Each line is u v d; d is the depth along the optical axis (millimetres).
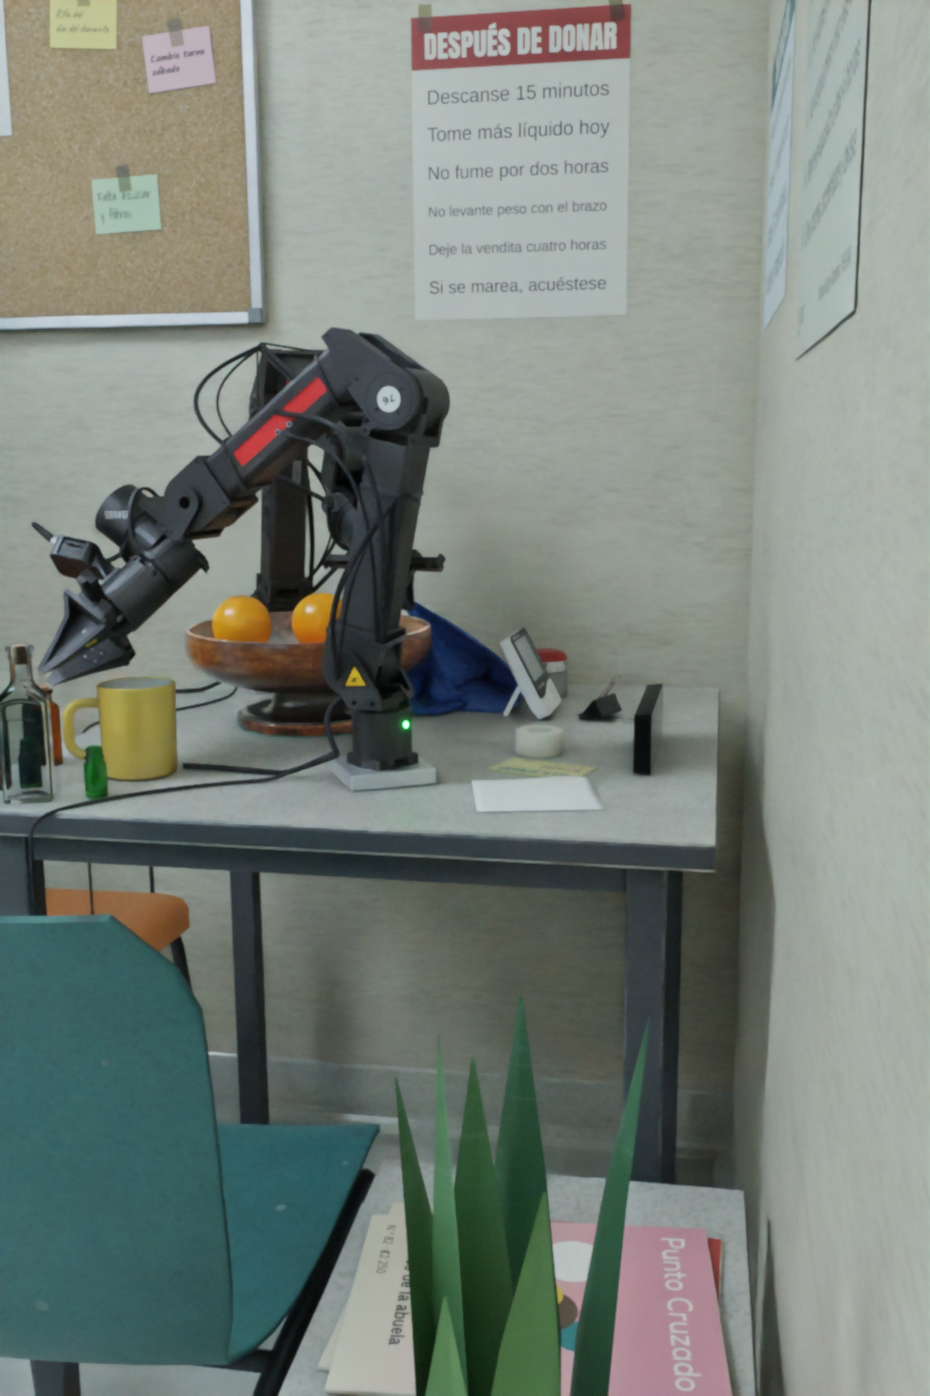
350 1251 1047
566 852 1155
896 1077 473
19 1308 859
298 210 1888
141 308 1939
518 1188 553
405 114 1838
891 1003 489
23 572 2067
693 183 1790
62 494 2031
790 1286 899
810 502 901
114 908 1812
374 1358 913
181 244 1911
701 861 1133
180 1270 830
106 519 1392
